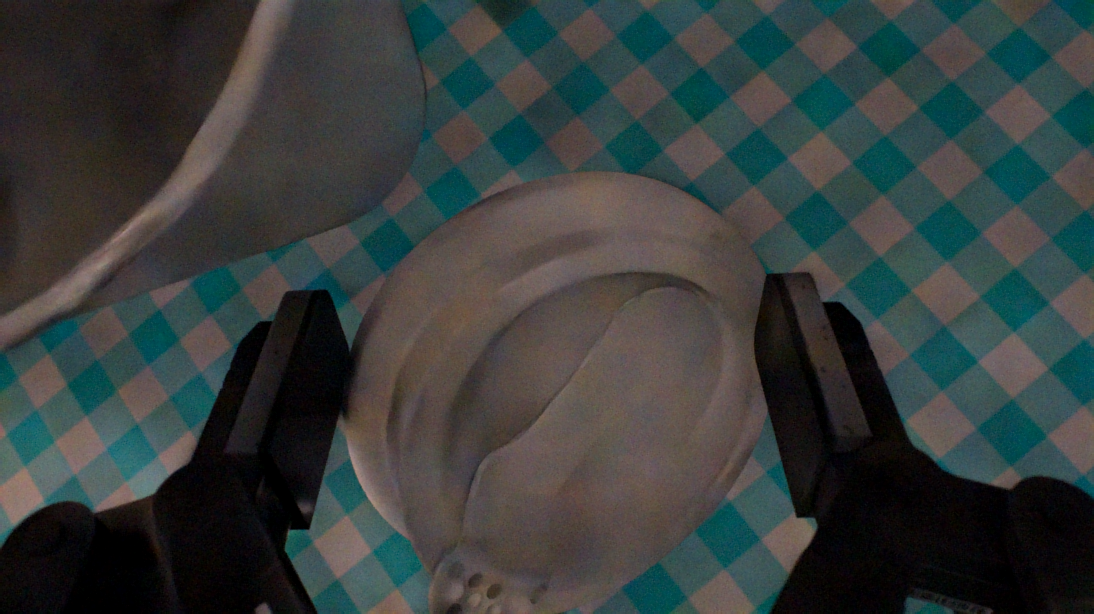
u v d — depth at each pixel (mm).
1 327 59
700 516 160
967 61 343
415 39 381
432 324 126
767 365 134
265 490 109
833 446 105
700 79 358
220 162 59
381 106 112
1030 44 340
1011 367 319
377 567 340
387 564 339
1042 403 315
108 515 105
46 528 96
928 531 92
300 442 119
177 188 58
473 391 137
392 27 109
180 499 99
